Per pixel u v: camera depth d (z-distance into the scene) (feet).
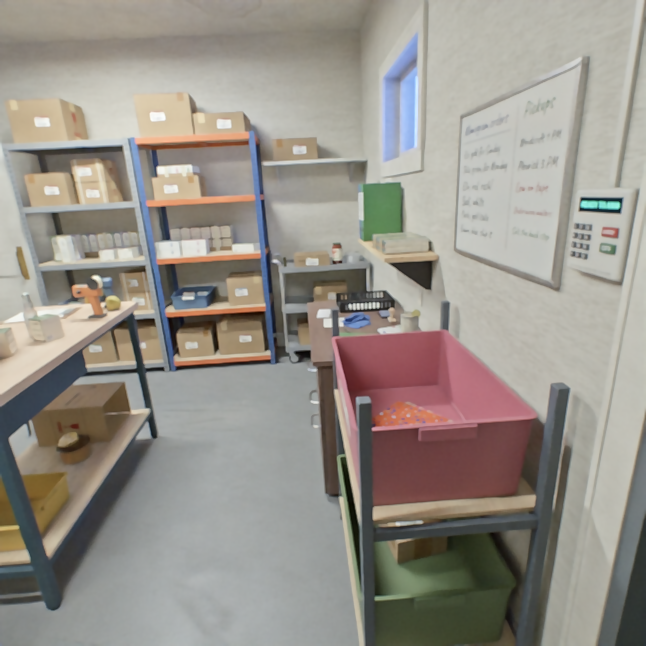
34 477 5.789
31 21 9.244
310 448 7.881
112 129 11.121
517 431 3.211
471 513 3.301
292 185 11.817
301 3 9.083
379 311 7.822
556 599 3.406
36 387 5.079
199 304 11.289
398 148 8.758
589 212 2.593
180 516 6.365
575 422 3.007
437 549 4.904
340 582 5.150
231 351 11.879
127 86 10.833
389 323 7.234
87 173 10.380
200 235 11.433
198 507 6.530
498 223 3.888
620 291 2.497
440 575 4.659
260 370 11.514
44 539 5.157
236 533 5.986
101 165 10.330
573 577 3.038
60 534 5.222
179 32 10.297
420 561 4.847
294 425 8.692
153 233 12.006
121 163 11.389
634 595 2.573
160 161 11.429
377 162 9.668
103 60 10.625
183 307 11.293
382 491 3.344
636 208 2.276
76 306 7.614
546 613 3.574
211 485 7.014
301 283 12.706
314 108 11.242
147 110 9.840
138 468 7.566
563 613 3.319
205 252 10.999
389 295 8.459
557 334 3.154
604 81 2.514
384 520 3.273
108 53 10.585
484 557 4.309
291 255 12.426
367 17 9.717
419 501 3.406
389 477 3.298
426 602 3.644
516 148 3.485
